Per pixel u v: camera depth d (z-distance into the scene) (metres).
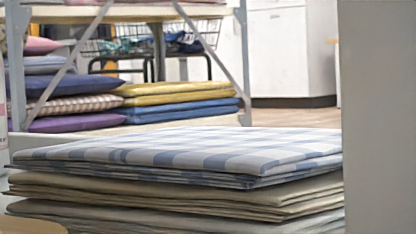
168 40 4.564
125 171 0.386
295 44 5.820
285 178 0.347
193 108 3.782
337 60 5.710
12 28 3.112
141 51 4.506
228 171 0.341
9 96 3.323
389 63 0.227
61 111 3.330
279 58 5.923
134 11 3.506
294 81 5.853
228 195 0.347
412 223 0.227
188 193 0.359
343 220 0.364
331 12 5.931
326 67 5.906
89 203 0.409
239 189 0.348
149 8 3.560
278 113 5.595
